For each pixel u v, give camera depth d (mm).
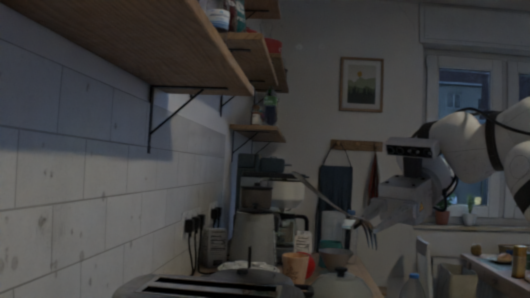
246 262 1453
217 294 640
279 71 2618
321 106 3445
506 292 2471
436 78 3486
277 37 3489
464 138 790
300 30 3478
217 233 1698
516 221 3414
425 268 2748
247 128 2281
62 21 598
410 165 818
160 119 1186
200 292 642
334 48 3453
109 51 768
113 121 890
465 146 789
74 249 747
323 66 3454
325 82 3449
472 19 3334
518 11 3314
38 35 619
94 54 802
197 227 1549
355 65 3422
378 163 3397
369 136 3410
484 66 3460
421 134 845
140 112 1037
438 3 3365
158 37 672
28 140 603
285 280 1127
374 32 3434
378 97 3401
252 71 1826
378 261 3371
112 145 891
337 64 3447
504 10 3323
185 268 1514
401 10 3424
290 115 3460
